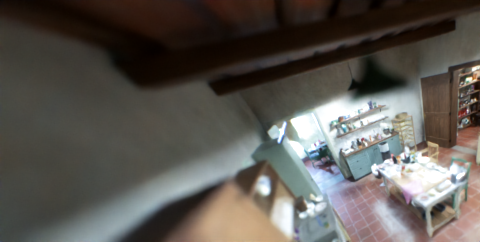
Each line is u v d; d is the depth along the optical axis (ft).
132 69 3.275
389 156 13.484
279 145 7.355
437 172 8.187
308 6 3.961
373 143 14.238
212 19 2.904
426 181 7.806
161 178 2.936
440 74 12.590
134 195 2.431
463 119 18.488
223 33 3.453
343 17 4.415
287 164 7.868
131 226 2.171
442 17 5.853
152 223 2.059
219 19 3.355
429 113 15.411
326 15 4.718
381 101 14.573
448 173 7.607
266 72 7.267
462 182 7.153
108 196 2.158
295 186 8.527
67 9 2.074
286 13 3.468
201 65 3.658
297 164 8.285
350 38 4.752
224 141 5.604
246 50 3.869
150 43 3.268
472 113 17.681
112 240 1.952
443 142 15.814
